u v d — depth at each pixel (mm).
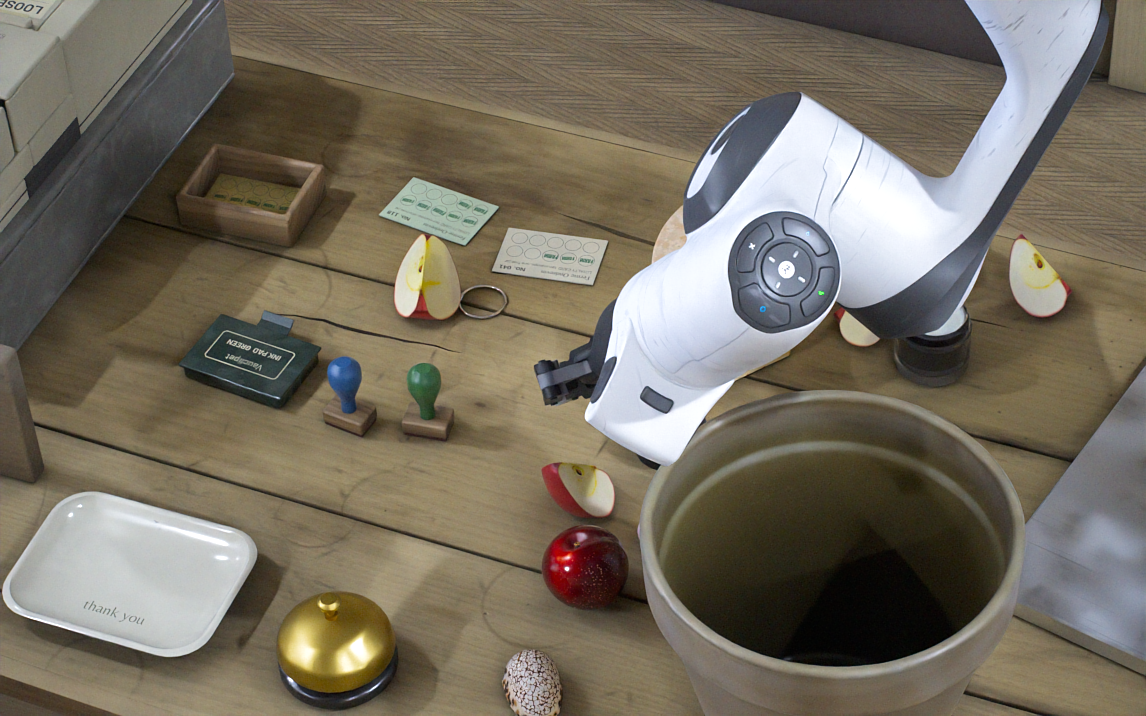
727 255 1605
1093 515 2019
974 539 1820
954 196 1676
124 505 2061
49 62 2165
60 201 2211
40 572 2028
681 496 1825
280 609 2007
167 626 1991
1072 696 1919
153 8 2305
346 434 2135
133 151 2308
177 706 1944
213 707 1942
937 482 1840
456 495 2084
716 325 1625
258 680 1959
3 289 2159
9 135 2136
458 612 1999
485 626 1988
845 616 1929
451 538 2052
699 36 3998
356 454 2119
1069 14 1576
